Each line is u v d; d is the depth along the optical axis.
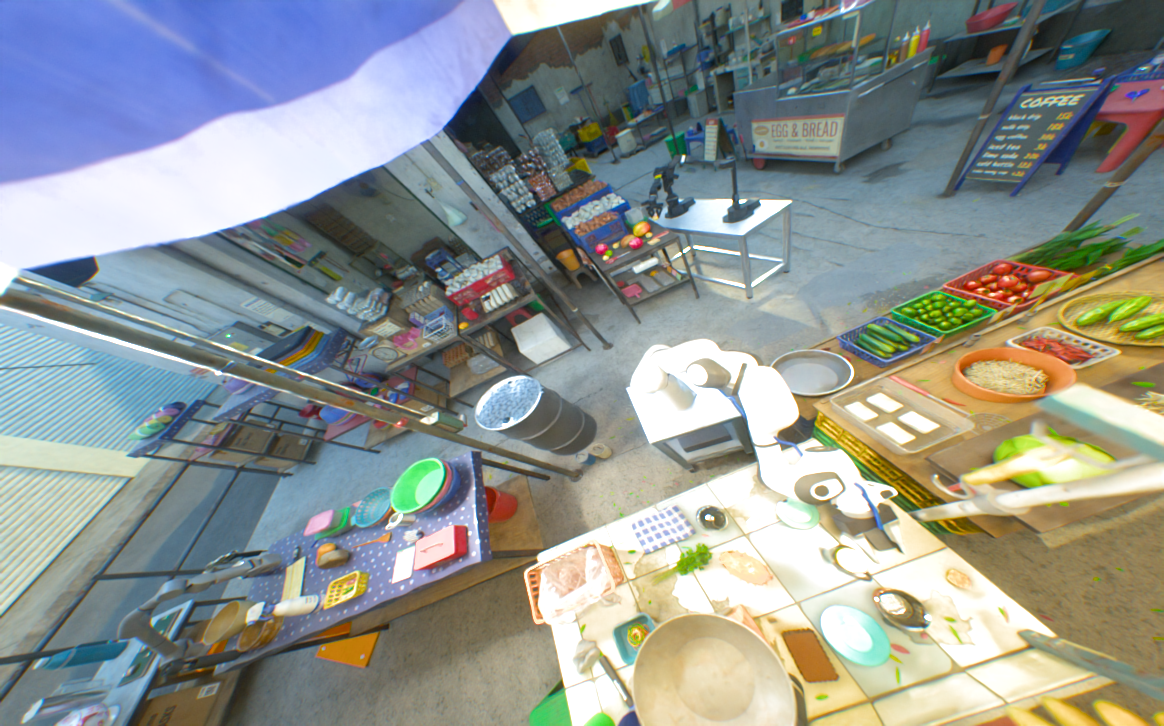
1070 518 0.649
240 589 2.644
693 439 1.631
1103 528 1.118
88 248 0.258
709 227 2.258
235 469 3.255
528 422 1.728
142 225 0.274
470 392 3.262
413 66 0.369
